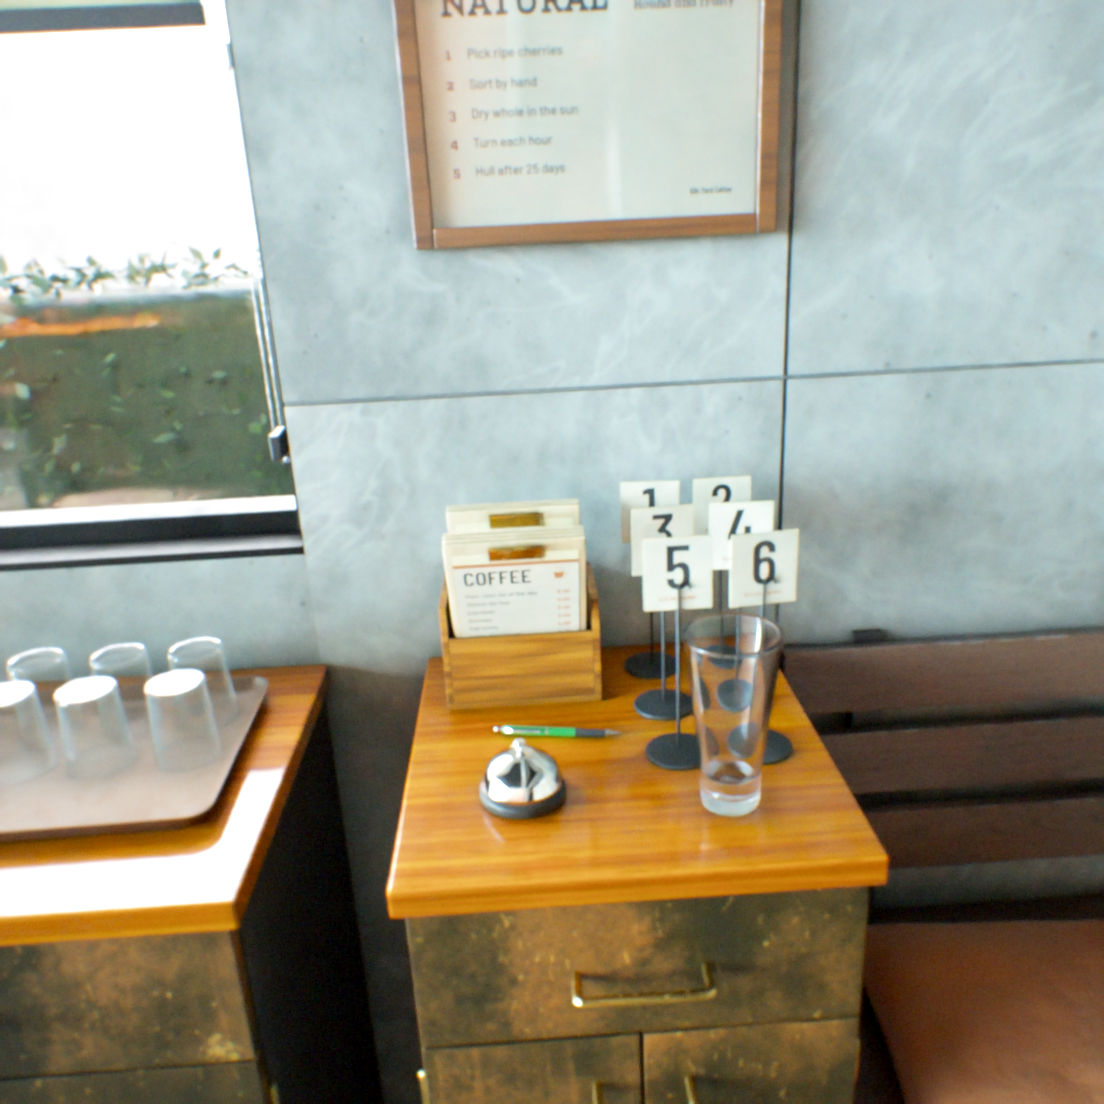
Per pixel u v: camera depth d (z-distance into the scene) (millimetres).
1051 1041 1080
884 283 1126
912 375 1165
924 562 1250
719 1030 913
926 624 1280
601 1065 921
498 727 1066
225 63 1051
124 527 1253
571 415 1162
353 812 1337
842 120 1064
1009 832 1323
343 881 1316
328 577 1218
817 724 1324
